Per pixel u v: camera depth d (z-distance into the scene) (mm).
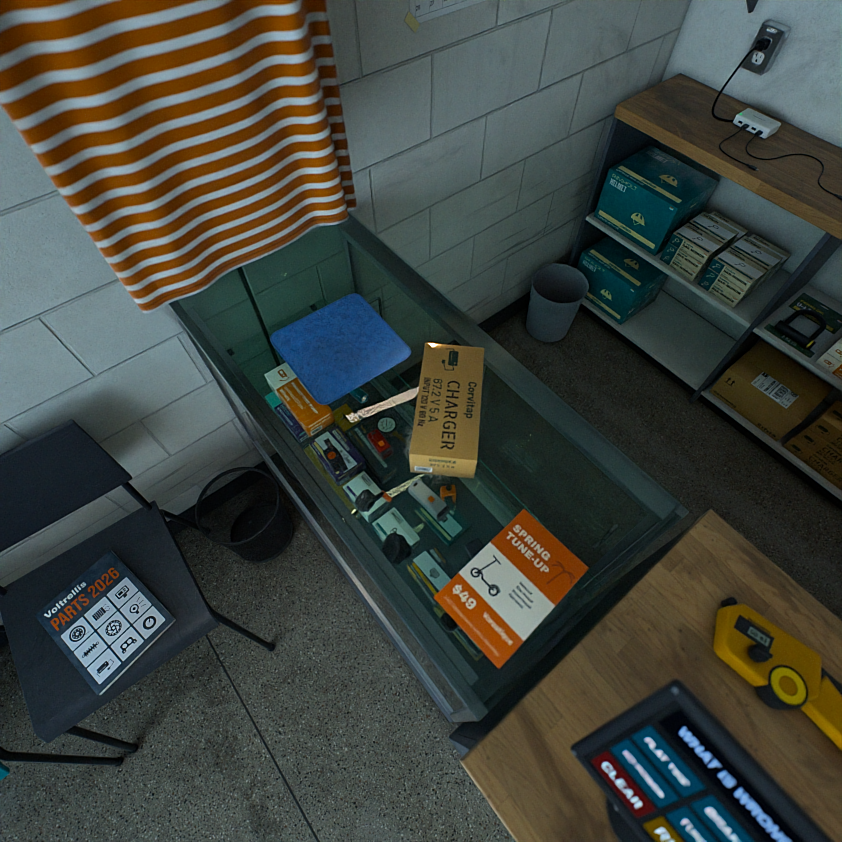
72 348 1087
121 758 1449
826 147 1542
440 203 1527
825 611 810
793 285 1601
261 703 1534
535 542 832
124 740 1481
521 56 1341
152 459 1476
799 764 703
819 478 1841
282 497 1885
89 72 572
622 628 793
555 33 1363
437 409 884
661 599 817
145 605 1239
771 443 1916
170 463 1538
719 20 1610
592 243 2224
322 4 698
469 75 1274
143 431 1379
